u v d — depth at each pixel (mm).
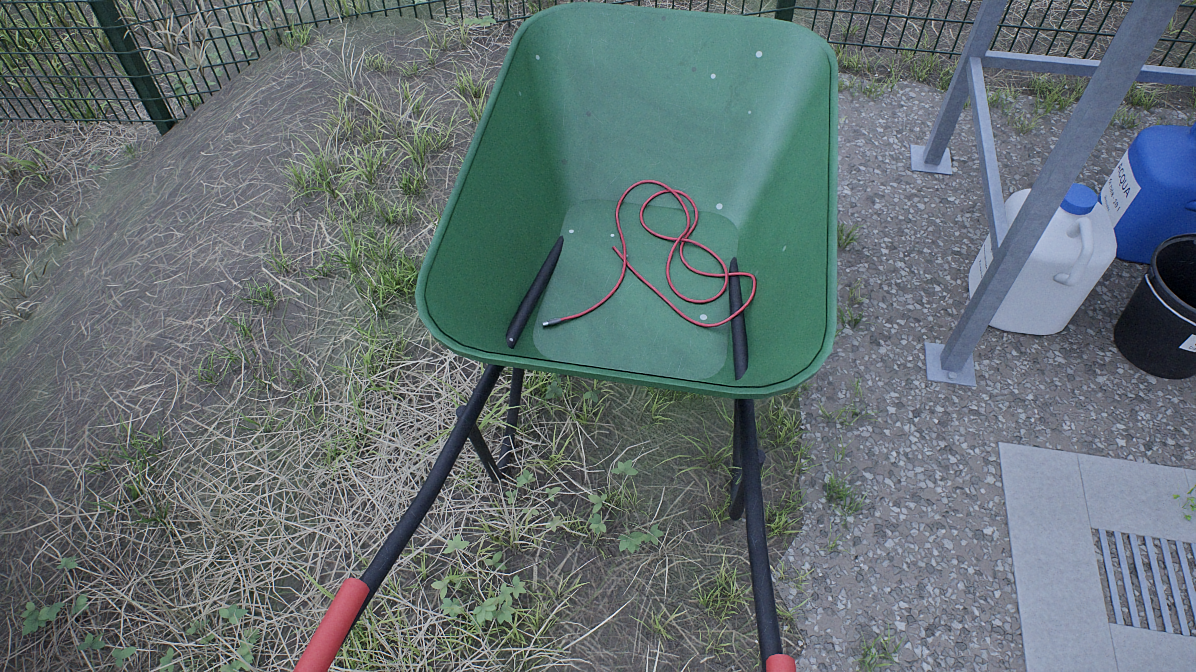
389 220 2095
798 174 1468
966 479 1644
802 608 1495
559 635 1473
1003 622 1476
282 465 1683
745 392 1097
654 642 1464
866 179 2160
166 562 1563
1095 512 1593
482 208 1388
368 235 2037
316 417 1750
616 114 1652
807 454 1681
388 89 2413
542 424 1733
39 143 3570
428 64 2483
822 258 1254
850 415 1735
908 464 1665
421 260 1976
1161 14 1120
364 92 2406
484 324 1345
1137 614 1476
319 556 1555
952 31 2549
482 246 1374
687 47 1625
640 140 1650
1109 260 1662
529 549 1570
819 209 1330
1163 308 1664
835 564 1543
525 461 1625
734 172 1629
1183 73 1880
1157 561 1539
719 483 1647
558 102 1644
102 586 1537
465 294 1313
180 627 1429
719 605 1501
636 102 1645
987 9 1834
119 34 2913
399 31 2587
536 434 1719
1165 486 1624
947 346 1774
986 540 1567
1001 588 1512
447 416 1747
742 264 1535
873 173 2173
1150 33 1143
